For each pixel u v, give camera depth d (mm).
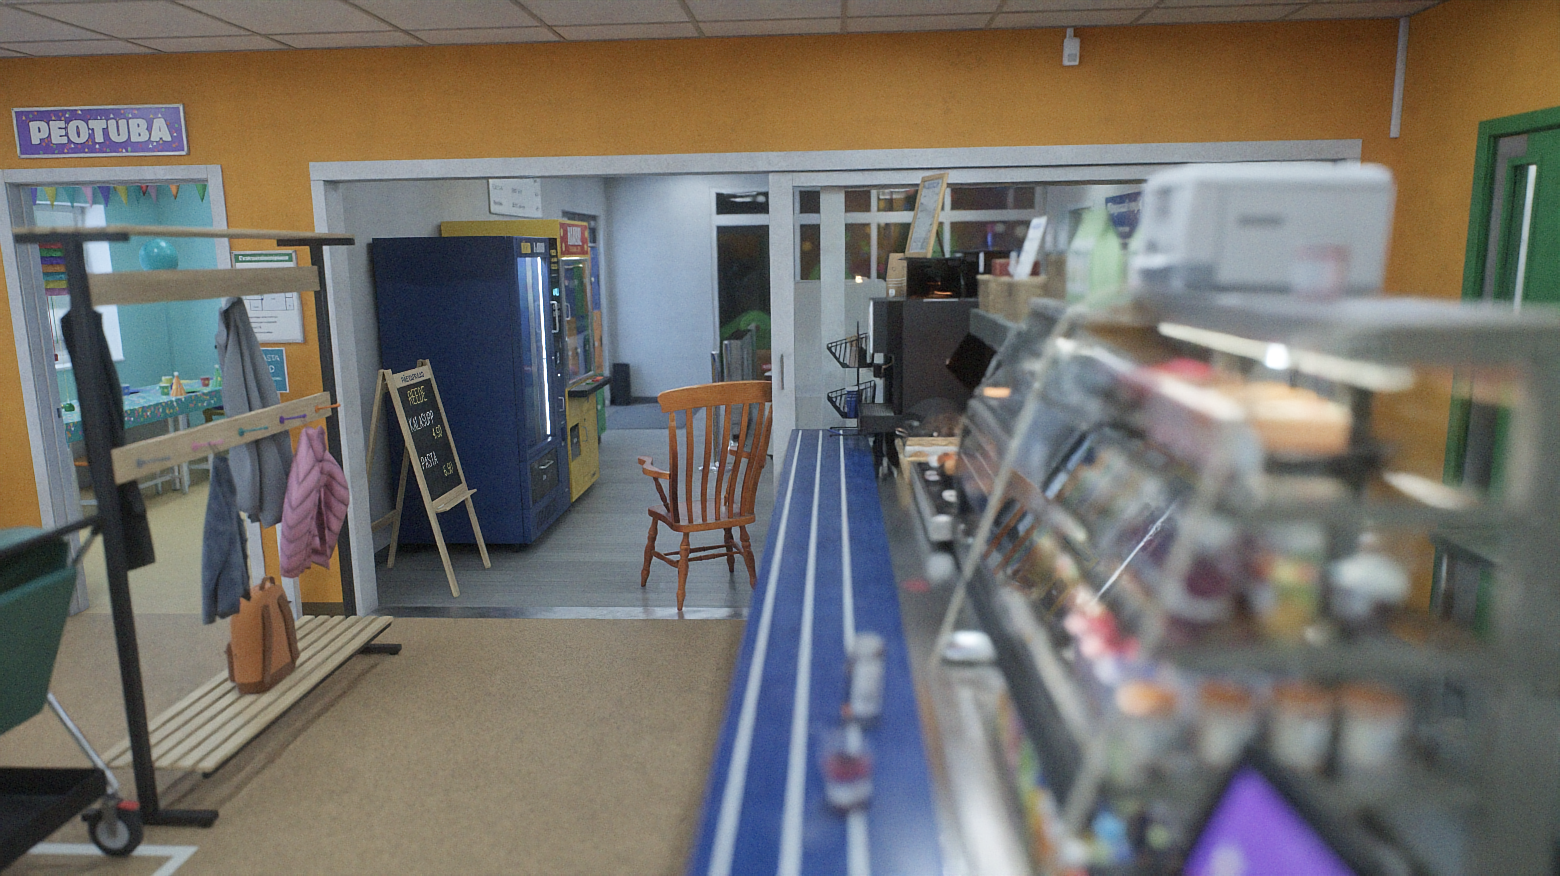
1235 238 1556
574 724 3776
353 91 4495
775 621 2213
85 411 2908
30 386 4811
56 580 2724
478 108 4477
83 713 3936
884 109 4379
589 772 3424
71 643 4664
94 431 2917
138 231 2881
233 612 3404
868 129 4398
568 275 8131
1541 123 3388
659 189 11491
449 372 5760
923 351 3953
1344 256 1302
